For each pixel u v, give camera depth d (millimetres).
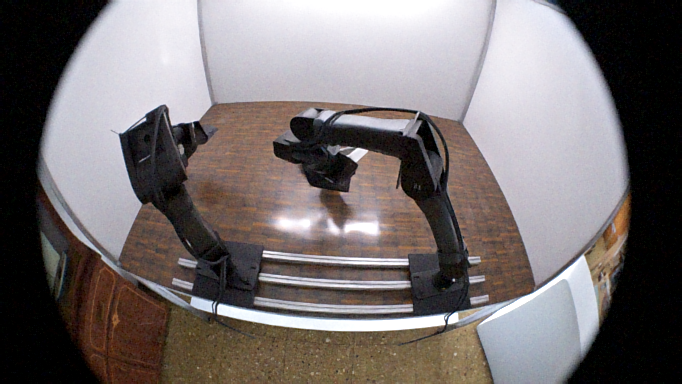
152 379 662
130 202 630
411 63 1016
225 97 1200
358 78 1117
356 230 708
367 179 853
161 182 256
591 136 292
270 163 882
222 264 511
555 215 514
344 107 1208
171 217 308
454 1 679
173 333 1065
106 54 296
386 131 352
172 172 263
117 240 544
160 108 255
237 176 829
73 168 299
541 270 548
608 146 203
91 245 726
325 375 1046
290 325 1045
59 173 226
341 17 853
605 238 1555
